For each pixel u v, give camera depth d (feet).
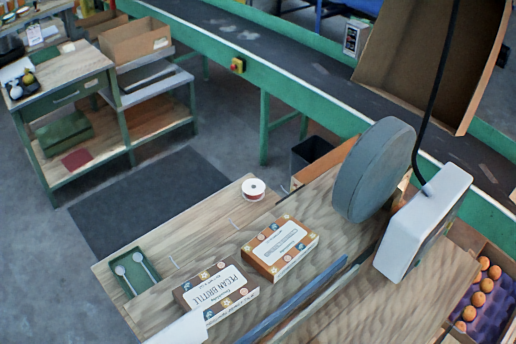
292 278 2.545
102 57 7.404
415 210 2.179
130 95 8.282
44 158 8.416
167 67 8.738
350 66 7.541
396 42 3.800
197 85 11.881
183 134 10.111
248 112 10.828
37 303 6.475
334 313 2.353
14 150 9.706
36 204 8.288
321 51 7.952
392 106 6.492
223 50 8.184
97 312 6.460
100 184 8.781
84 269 7.107
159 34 8.099
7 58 7.483
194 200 8.430
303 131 9.548
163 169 9.126
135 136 8.961
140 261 3.939
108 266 3.937
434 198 2.247
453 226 7.898
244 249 2.587
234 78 12.184
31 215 8.044
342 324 2.295
